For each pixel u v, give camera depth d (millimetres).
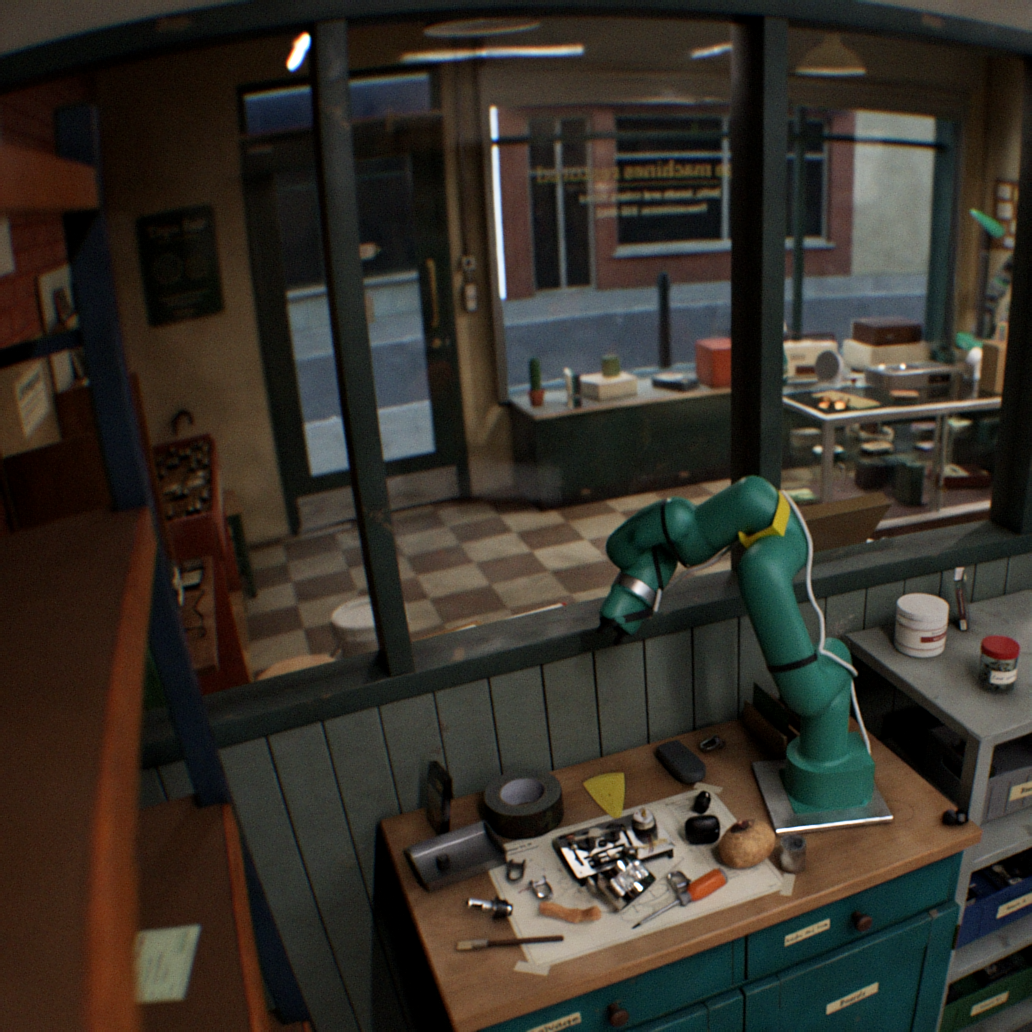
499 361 5221
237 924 942
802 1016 1684
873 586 1981
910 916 1720
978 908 1999
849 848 1603
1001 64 5585
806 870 1557
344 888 1721
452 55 4303
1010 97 5636
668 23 4552
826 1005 1702
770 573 1405
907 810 1688
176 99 3748
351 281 1239
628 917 1465
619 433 5364
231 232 4248
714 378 5512
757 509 1464
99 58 904
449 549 4944
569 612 1765
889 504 2127
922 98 5540
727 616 1834
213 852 1037
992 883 2202
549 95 4582
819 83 5203
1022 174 1764
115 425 859
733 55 1404
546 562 4770
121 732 551
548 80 4537
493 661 1646
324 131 1113
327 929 1744
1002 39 1484
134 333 4242
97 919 405
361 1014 1876
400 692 1588
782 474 5923
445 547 4969
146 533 855
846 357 6135
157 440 4572
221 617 3141
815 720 1607
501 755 1754
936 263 6447
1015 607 2080
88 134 701
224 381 4613
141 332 4259
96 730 544
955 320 6507
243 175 4119
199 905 962
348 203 1181
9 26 813
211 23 956
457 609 4333
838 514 2065
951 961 1939
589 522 5230
